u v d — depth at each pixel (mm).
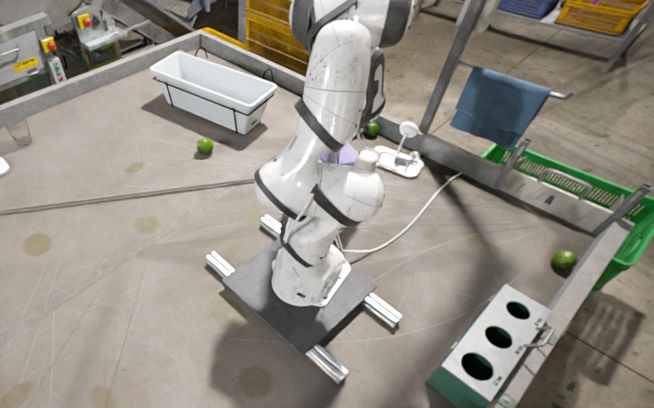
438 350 988
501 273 1124
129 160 1496
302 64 2399
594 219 1180
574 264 1091
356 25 663
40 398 948
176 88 1584
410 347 996
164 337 1037
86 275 1170
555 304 981
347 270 1092
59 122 1672
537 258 1152
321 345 1008
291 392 937
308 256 906
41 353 1021
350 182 763
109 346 1026
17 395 955
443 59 3319
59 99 1748
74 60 2801
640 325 1781
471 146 2597
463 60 3296
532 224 1233
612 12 2910
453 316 1045
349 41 659
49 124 1665
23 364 1004
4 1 2770
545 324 947
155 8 2865
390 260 1166
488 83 1206
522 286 1095
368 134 1520
